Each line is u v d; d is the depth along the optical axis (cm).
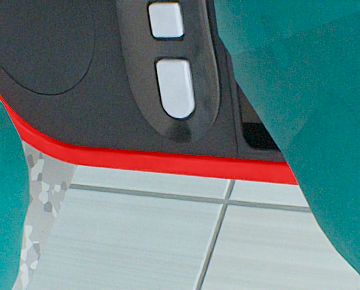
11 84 13.3
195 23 11.1
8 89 13.4
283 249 45.0
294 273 43.9
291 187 47.1
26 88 13.2
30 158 15.5
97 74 12.4
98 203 52.2
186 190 50.0
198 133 11.8
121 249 49.5
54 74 12.8
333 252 43.7
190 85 11.6
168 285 46.7
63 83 12.8
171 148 12.2
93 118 12.8
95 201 52.4
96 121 12.8
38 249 15.8
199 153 12.0
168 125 12.1
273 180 11.4
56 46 12.6
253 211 47.2
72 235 51.6
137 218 50.3
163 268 47.5
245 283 44.8
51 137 13.3
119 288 47.9
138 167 12.5
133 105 12.3
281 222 46.0
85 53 12.4
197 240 47.7
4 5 12.8
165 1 11.4
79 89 12.7
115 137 12.7
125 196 51.7
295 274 43.9
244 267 45.4
